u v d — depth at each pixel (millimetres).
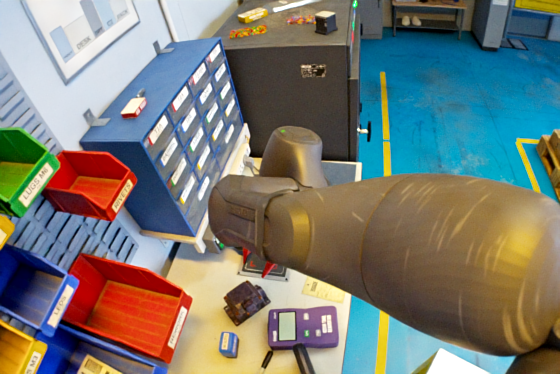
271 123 1141
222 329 822
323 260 243
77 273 629
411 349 1466
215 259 977
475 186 161
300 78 980
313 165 457
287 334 745
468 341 137
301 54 917
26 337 357
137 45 793
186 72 754
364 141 2549
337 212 239
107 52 690
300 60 932
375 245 194
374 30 3701
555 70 2927
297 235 251
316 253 247
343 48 873
